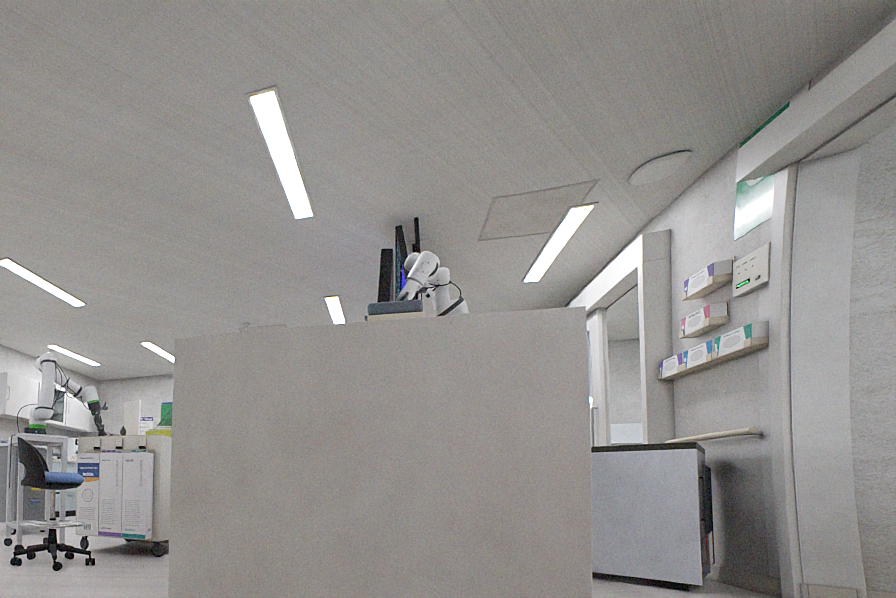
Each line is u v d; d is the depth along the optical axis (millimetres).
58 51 2063
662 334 3022
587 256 3754
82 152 2758
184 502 1629
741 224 2513
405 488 1368
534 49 2020
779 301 2254
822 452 2167
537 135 2490
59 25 1943
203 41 2008
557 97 2254
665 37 2013
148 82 2234
